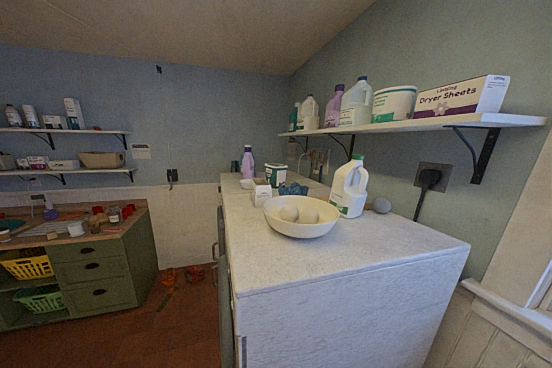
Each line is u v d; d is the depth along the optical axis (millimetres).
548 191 457
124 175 1863
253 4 956
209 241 2321
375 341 540
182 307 1745
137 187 1908
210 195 2154
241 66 1757
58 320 1583
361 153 1061
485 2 555
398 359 612
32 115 1459
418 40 739
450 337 687
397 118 682
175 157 1939
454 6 626
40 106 1552
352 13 1013
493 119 406
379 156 945
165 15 1050
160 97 1754
